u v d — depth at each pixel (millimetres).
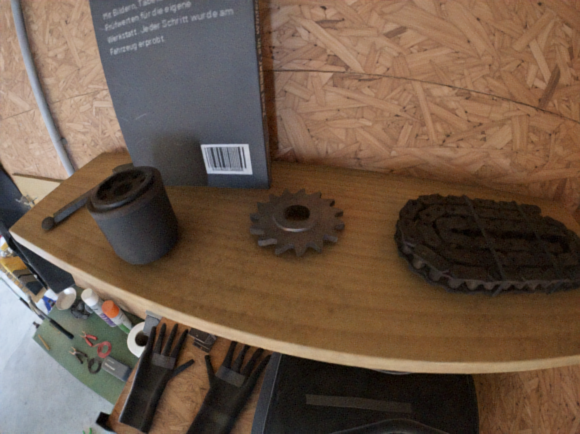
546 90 180
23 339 1504
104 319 922
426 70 215
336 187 274
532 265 154
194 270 190
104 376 776
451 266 164
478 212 206
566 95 173
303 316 160
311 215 221
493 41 175
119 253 177
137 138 247
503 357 120
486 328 139
